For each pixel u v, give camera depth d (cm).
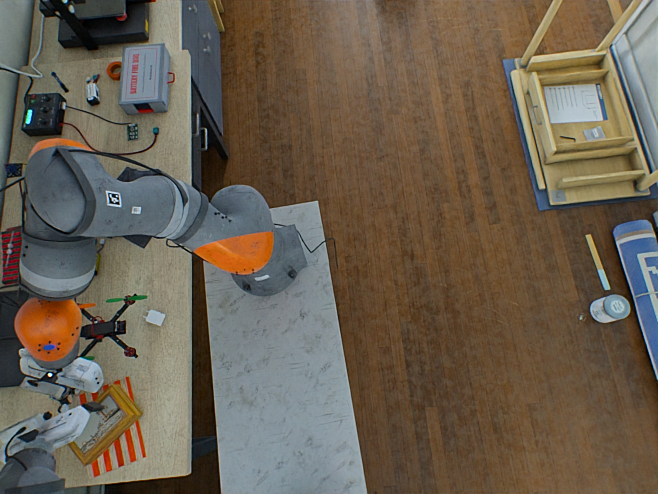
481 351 210.2
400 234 228.7
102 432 130.5
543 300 215.7
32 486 90.2
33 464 98.5
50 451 108.7
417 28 264.9
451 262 223.2
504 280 219.3
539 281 218.4
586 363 206.6
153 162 161.2
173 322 144.0
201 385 211.8
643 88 235.4
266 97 256.2
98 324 136.1
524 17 263.4
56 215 78.5
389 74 256.7
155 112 166.6
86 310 146.5
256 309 148.7
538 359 208.0
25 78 174.2
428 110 248.7
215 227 103.8
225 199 112.7
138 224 89.9
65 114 168.7
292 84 257.9
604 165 231.2
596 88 234.1
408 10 268.9
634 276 208.0
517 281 218.9
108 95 170.3
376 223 231.0
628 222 212.9
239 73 261.8
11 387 140.6
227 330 147.1
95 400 133.7
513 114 245.4
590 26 259.3
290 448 135.9
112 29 177.7
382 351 212.3
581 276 218.2
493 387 205.4
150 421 135.6
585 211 227.6
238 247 108.2
